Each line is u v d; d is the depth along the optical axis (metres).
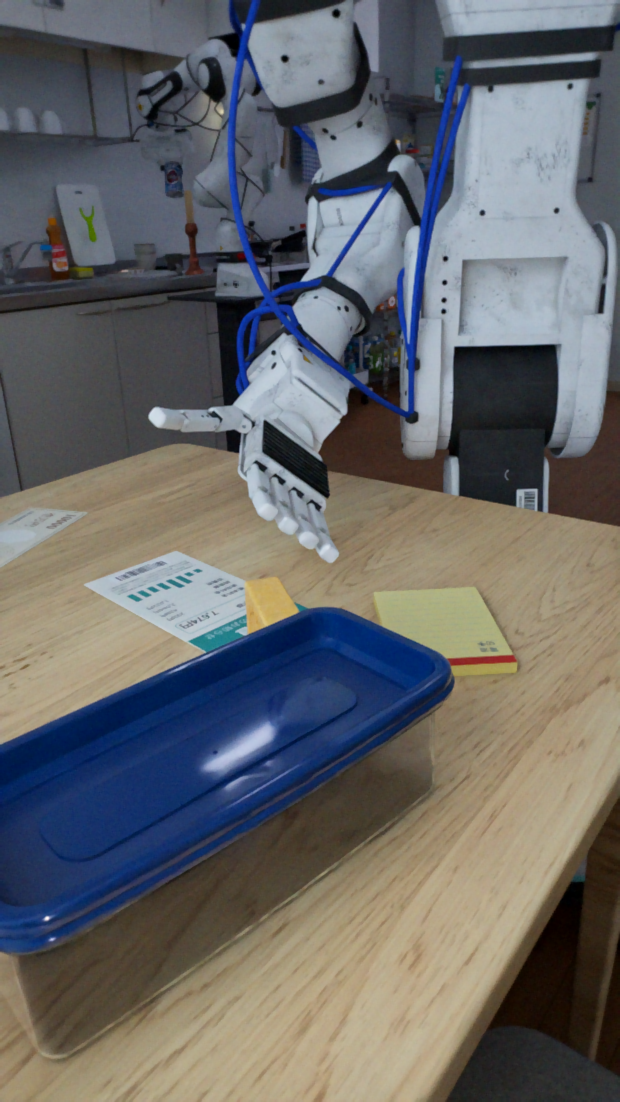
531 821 0.415
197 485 0.953
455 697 0.522
